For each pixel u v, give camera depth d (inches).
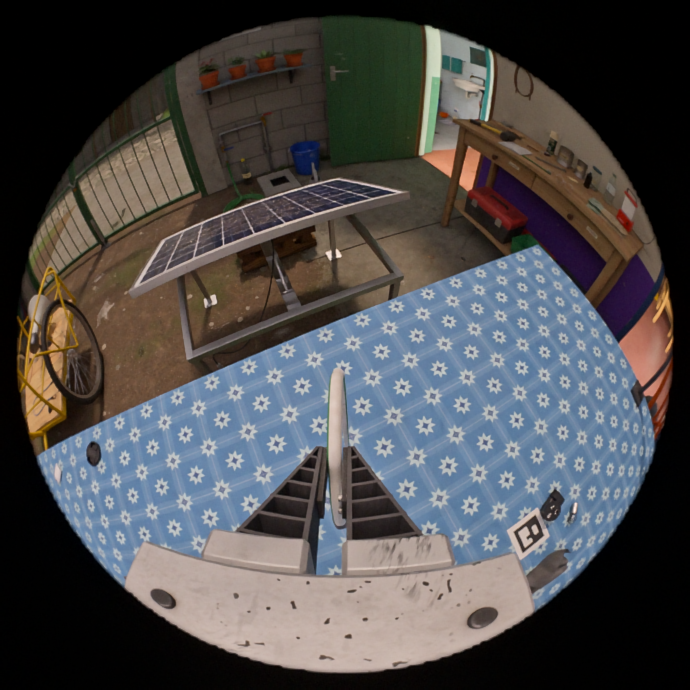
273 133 87.30
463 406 21.12
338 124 85.20
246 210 49.47
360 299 67.57
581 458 17.99
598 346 23.09
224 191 96.05
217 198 93.83
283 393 22.13
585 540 13.90
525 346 23.46
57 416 39.13
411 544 2.50
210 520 17.27
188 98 60.78
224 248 33.23
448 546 2.42
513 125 55.58
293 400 21.84
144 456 19.43
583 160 41.41
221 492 18.36
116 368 60.16
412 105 82.96
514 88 44.90
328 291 69.04
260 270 73.46
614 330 53.71
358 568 2.26
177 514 17.29
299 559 2.36
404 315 25.37
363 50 60.08
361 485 3.81
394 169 98.91
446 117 137.59
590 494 16.19
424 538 2.55
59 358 45.76
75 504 15.90
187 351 39.21
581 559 12.73
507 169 49.60
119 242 87.04
